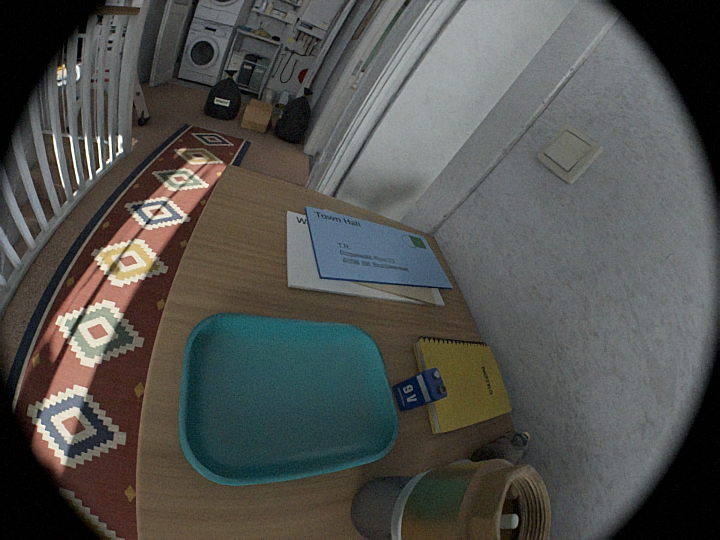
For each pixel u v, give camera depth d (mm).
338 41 2176
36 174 731
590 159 216
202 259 186
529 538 55
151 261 863
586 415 178
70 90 414
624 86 155
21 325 363
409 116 1070
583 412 182
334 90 1863
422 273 329
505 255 337
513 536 64
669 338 117
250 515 91
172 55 1775
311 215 284
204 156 1486
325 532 101
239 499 95
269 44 2584
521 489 76
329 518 109
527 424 239
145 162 1149
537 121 297
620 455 123
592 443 157
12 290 366
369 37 1497
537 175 299
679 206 116
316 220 282
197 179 1313
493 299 342
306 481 121
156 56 1517
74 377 439
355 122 1109
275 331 171
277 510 100
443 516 65
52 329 452
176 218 1065
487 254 368
